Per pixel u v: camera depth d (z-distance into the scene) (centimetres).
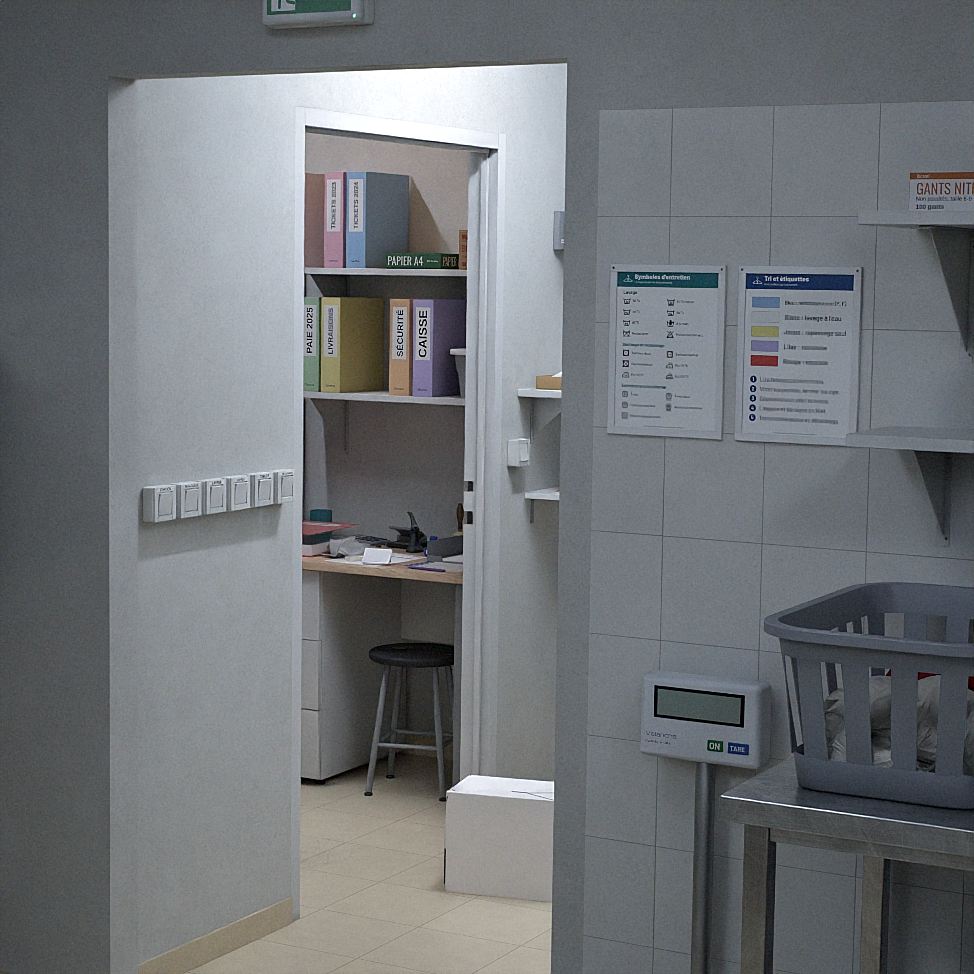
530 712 671.0
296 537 548.6
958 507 377.0
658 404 402.7
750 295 392.2
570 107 407.2
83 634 474.7
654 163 399.8
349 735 718.1
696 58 394.1
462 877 585.3
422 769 730.8
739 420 394.7
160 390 495.0
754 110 389.5
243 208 519.6
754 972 330.3
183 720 510.5
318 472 764.0
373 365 740.0
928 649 313.9
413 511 746.2
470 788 589.8
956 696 316.1
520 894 581.0
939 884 384.0
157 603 498.9
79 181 465.3
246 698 533.2
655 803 410.1
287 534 544.9
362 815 667.9
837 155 382.6
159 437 495.8
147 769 499.3
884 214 347.4
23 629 483.0
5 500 482.6
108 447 467.2
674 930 410.2
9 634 485.1
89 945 480.9
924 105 374.3
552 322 668.3
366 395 716.5
